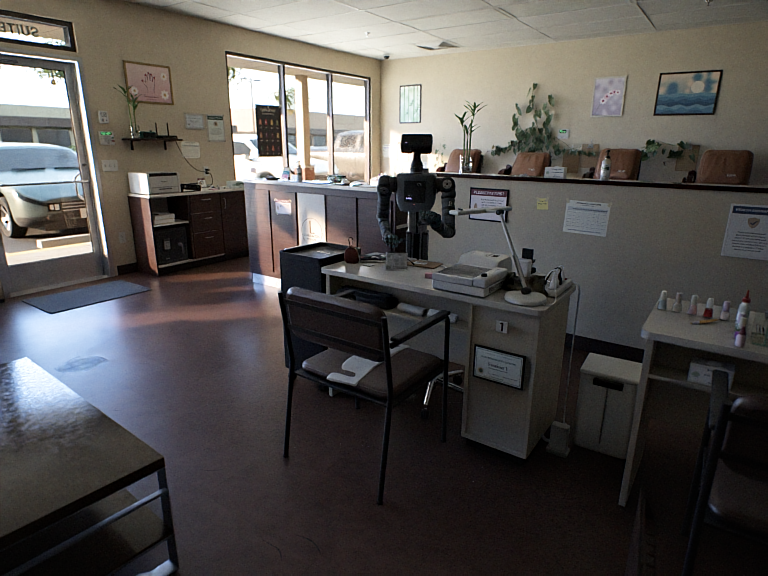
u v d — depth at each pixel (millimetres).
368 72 8192
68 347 3483
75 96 4835
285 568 1693
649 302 3197
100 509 1728
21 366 2171
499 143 7549
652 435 2490
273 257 4876
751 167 5390
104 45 4871
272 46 6520
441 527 1880
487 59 7361
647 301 3202
